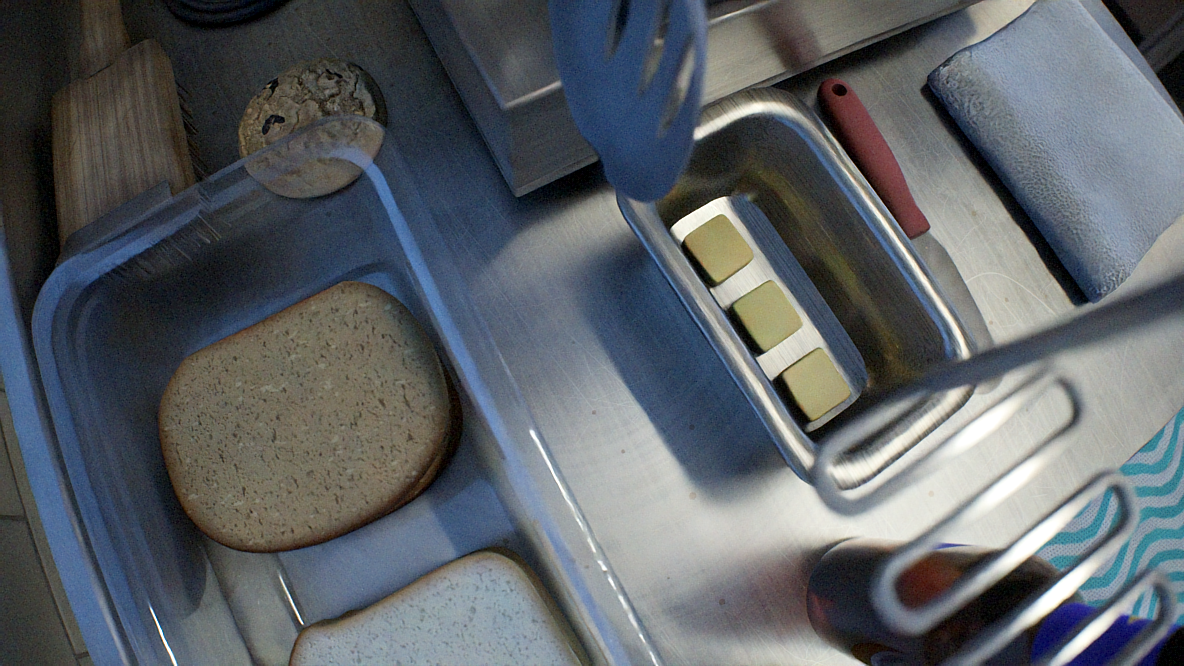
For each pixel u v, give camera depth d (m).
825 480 0.114
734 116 0.310
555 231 0.362
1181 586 0.320
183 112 0.375
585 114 0.203
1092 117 0.374
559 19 0.181
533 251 0.359
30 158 0.294
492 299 0.352
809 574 0.323
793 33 0.317
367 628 0.251
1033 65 0.379
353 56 0.386
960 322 0.289
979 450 0.340
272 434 0.270
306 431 0.272
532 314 0.351
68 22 0.393
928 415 0.278
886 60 0.398
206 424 0.269
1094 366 0.354
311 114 0.361
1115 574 0.322
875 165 0.363
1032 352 0.085
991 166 0.374
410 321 0.285
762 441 0.339
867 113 0.372
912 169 0.380
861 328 0.342
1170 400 0.350
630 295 0.355
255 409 0.272
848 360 0.349
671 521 0.328
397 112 0.377
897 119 0.388
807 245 0.350
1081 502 0.112
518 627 0.256
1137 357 0.356
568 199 0.367
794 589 0.321
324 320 0.283
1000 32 0.391
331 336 0.282
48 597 0.278
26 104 0.306
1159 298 0.059
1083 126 0.371
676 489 0.332
